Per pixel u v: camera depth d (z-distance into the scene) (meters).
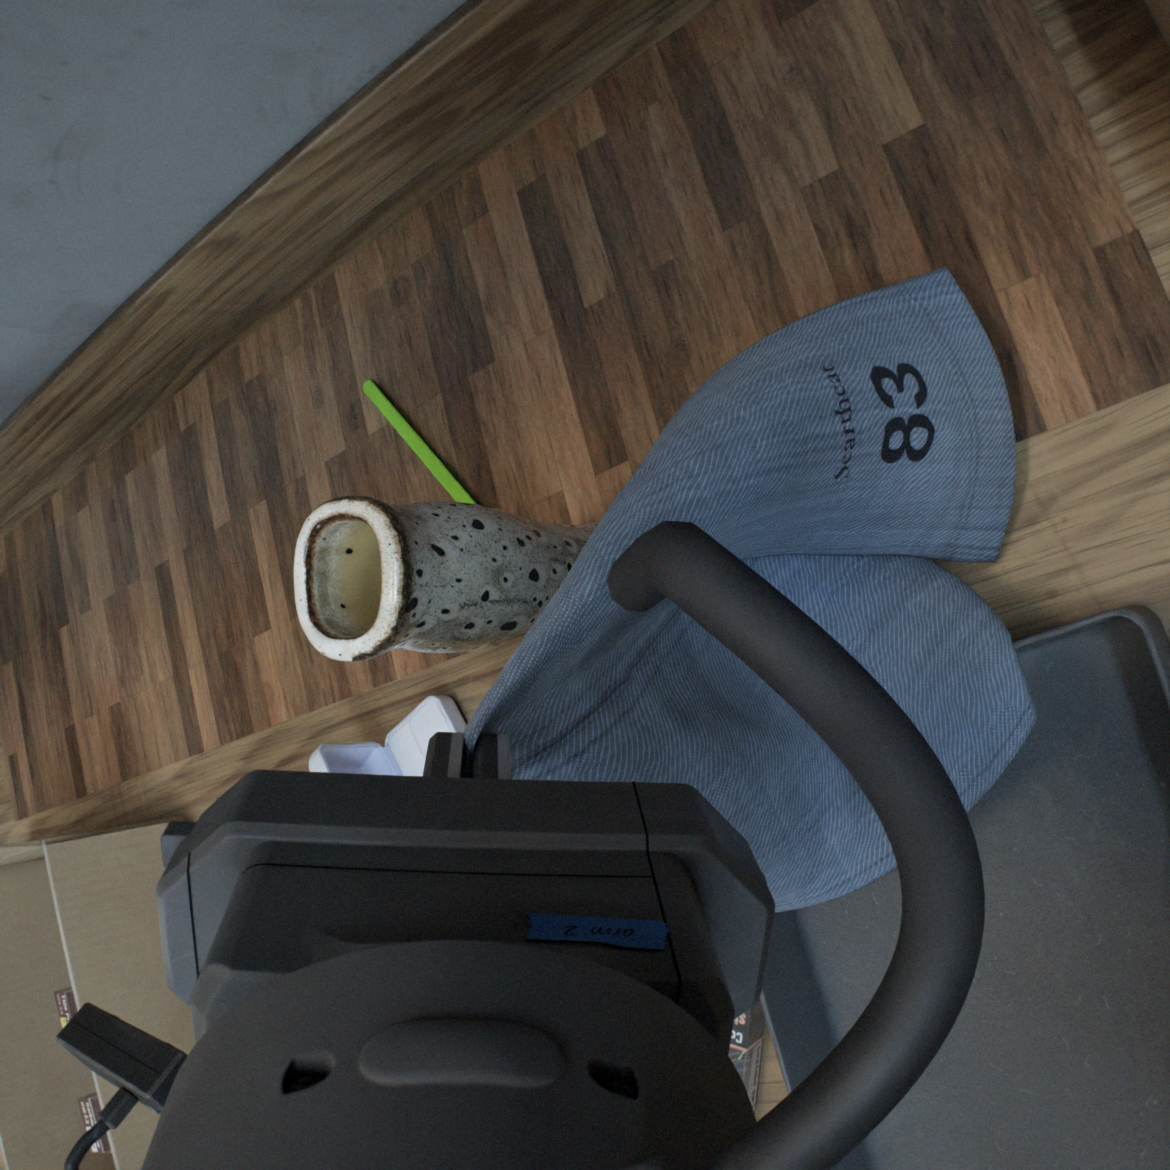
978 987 0.427
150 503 0.801
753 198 0.497
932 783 0.076
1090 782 0.403
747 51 0.498
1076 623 0.360
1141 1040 0.386
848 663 0.080
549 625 0.285
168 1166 0.104
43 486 0.916
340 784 0.201
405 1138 0.096
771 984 0.438
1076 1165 0.398
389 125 0.574
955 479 0.401
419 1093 0.102
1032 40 0.417
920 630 0.392
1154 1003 0.384
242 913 0.160
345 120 0.559
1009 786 0.423
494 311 0.592
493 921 0.165
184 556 0.772
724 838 0.201
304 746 0.688
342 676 0.664
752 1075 0.482
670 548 0.086
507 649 0.585
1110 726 0.399
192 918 0.186
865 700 0.078
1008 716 0.363
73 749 0.879
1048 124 0.414
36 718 0.923
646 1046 0.120
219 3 0.454
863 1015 0.075
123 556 0.826
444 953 0.126
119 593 0.829
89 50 0.456
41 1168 0.759
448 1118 0.099
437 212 0.620
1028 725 0.360
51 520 0.904
